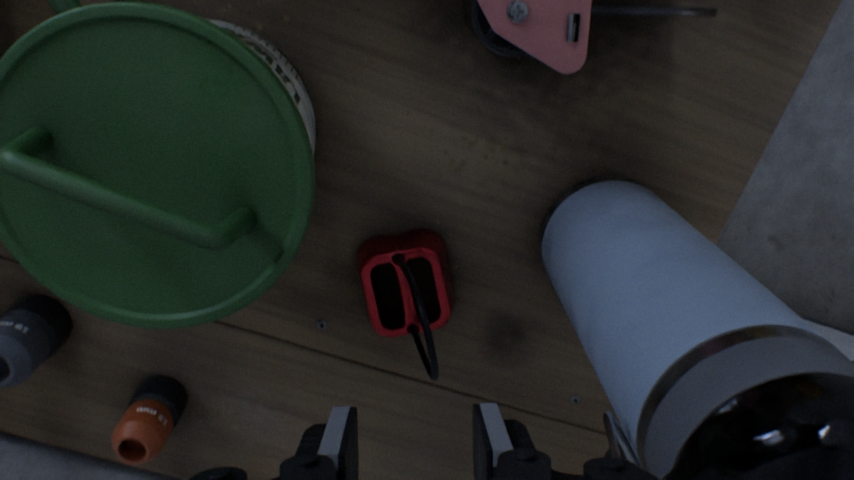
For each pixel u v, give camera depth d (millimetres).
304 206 291
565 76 396
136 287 303
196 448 473
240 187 289
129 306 306
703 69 397
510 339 453
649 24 388
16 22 374
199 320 307
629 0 383
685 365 226
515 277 438
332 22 381
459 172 412
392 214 420
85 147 281
